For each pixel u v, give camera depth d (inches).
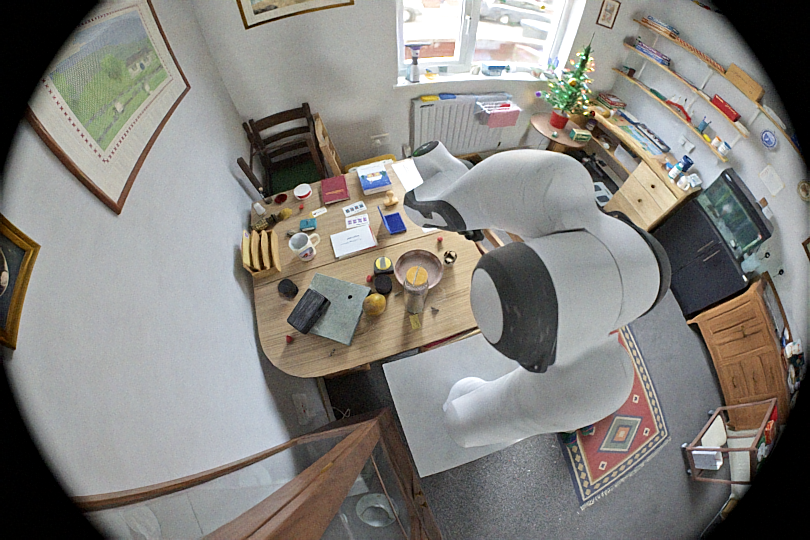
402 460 35.89
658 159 52.79
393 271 36.86
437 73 60.71
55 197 7.11
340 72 49.35
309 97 52.49
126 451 7.96
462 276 37.36
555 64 59.04
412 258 38.58
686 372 51.55
